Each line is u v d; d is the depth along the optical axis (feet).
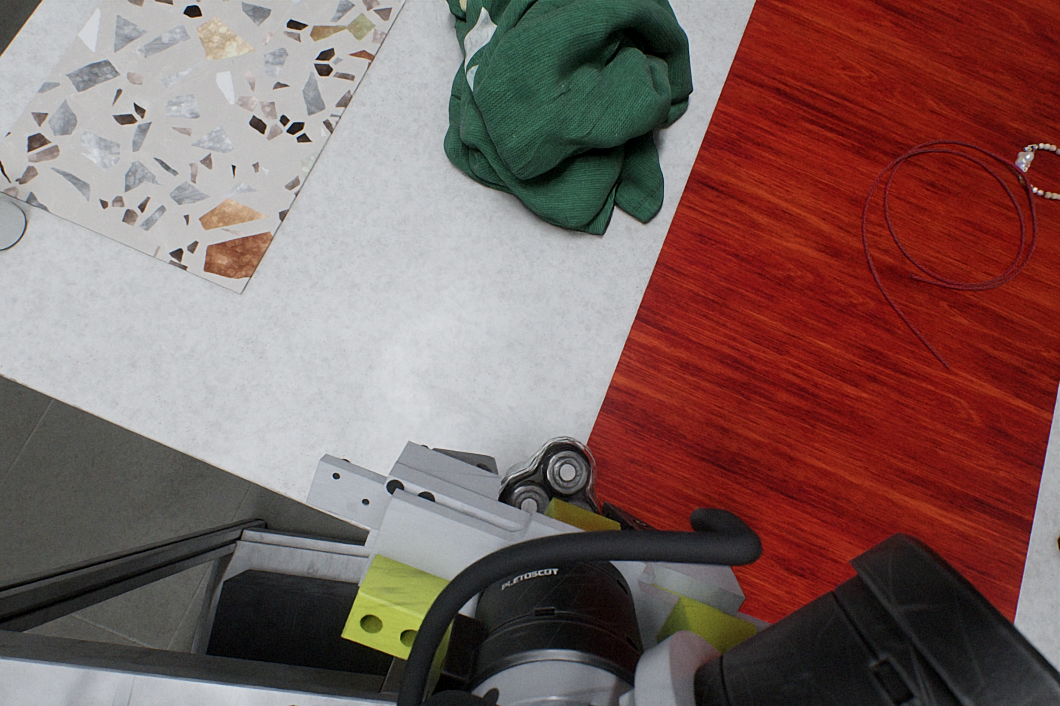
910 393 1.553
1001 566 1.481
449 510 0.642
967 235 1.671
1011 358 1.605
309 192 1.502
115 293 1.400
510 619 0.533
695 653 0.386
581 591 0.558
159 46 1.531
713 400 1.492
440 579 0.647
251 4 1.583
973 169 1.720
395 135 1.559
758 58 1.721
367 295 1.462
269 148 1.505
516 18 1.286
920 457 1.519
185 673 1.312
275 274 1.449
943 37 1.808
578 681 0.451
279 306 1.434
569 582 0.567
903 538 0.320
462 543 0.636
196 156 1.480
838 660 0.288
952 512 1.497
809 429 1.503
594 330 1.505
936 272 1.636
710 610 0.641
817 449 1.494
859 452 1.504
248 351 1.404
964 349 1.596
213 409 1.369
